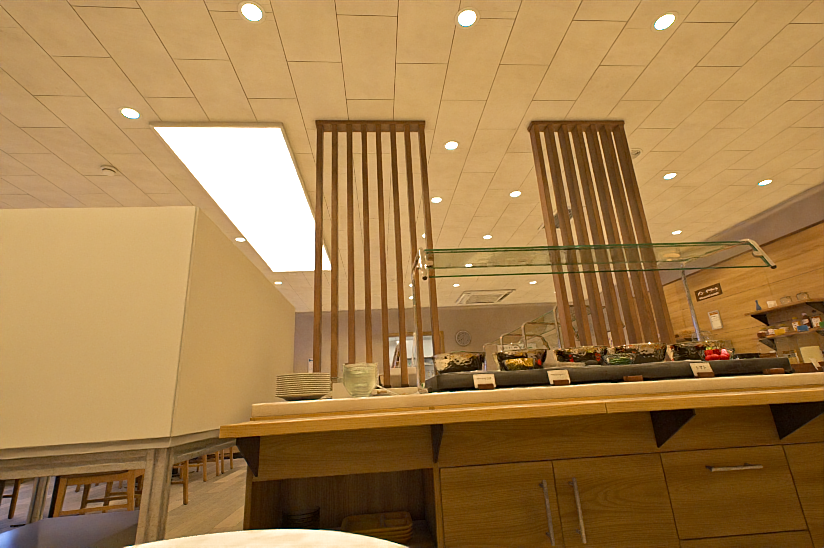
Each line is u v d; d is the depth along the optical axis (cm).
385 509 155.8
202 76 238.2
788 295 452.2
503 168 352.9
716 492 131.8
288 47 222.1
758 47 241.8
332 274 248.4
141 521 87.6
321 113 273.5
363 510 155.2
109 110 260.7
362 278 642.4
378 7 202.7
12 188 341.2
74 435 90.1
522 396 136.0
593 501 128.2
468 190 387.0
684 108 290.6
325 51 225.9
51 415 91.0
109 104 255.7
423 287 715.2
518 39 225.6
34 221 103.7
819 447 138.6
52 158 305.1
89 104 254.9
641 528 126.9
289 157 315.4
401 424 107.1
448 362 163.0
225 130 281.1
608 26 221.2
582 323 252.2
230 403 126.2
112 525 121.6
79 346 95.6
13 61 222.3
